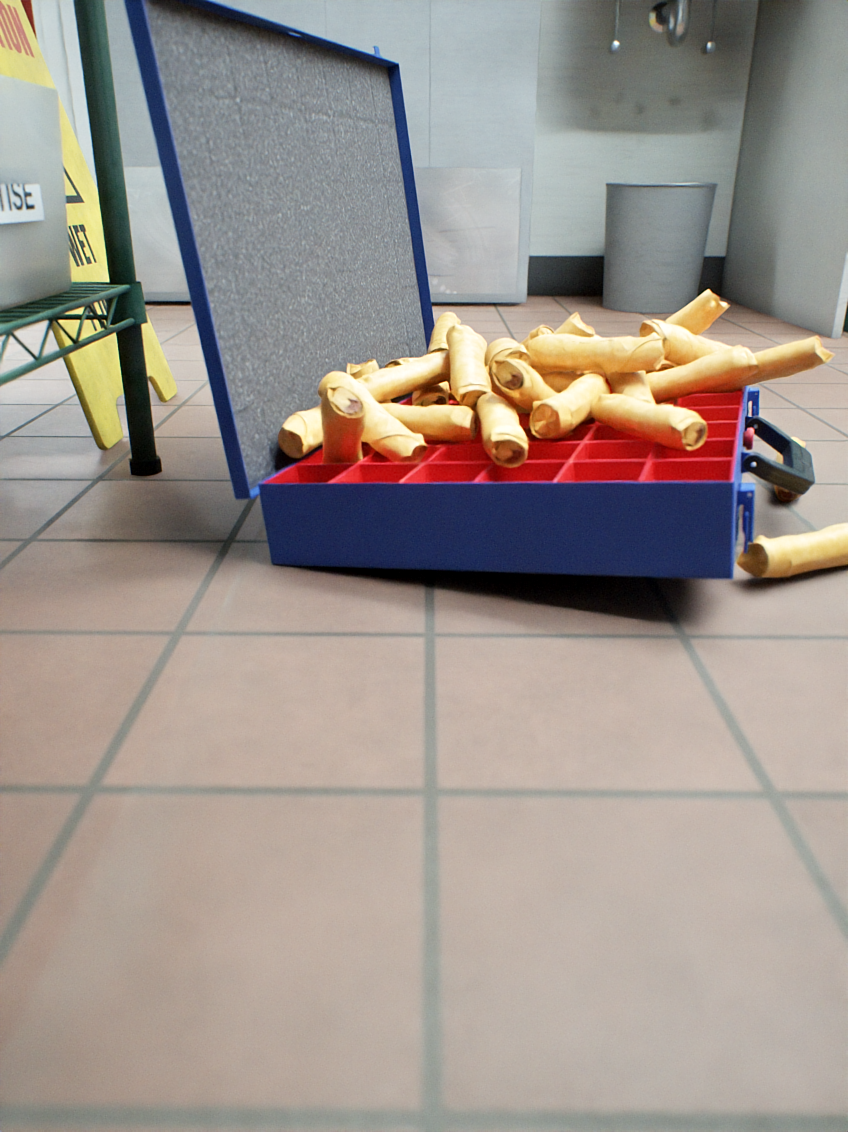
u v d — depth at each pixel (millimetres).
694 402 782
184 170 600
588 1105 277
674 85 2135
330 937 338
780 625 580
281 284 717
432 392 798
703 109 2155
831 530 647
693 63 2117
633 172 2211
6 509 783
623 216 1962
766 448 974
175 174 577
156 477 870
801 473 684
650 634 568
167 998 313
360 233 856
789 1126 271
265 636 564
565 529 579
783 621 586
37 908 351
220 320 637
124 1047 295
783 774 433
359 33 1896
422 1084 283
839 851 383
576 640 560
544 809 408
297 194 743
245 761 441
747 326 1830
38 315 614
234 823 398
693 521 549
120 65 1923
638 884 364
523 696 499
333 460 688
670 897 358
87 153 2021
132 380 840
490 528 597
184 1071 287
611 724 473
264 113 695
